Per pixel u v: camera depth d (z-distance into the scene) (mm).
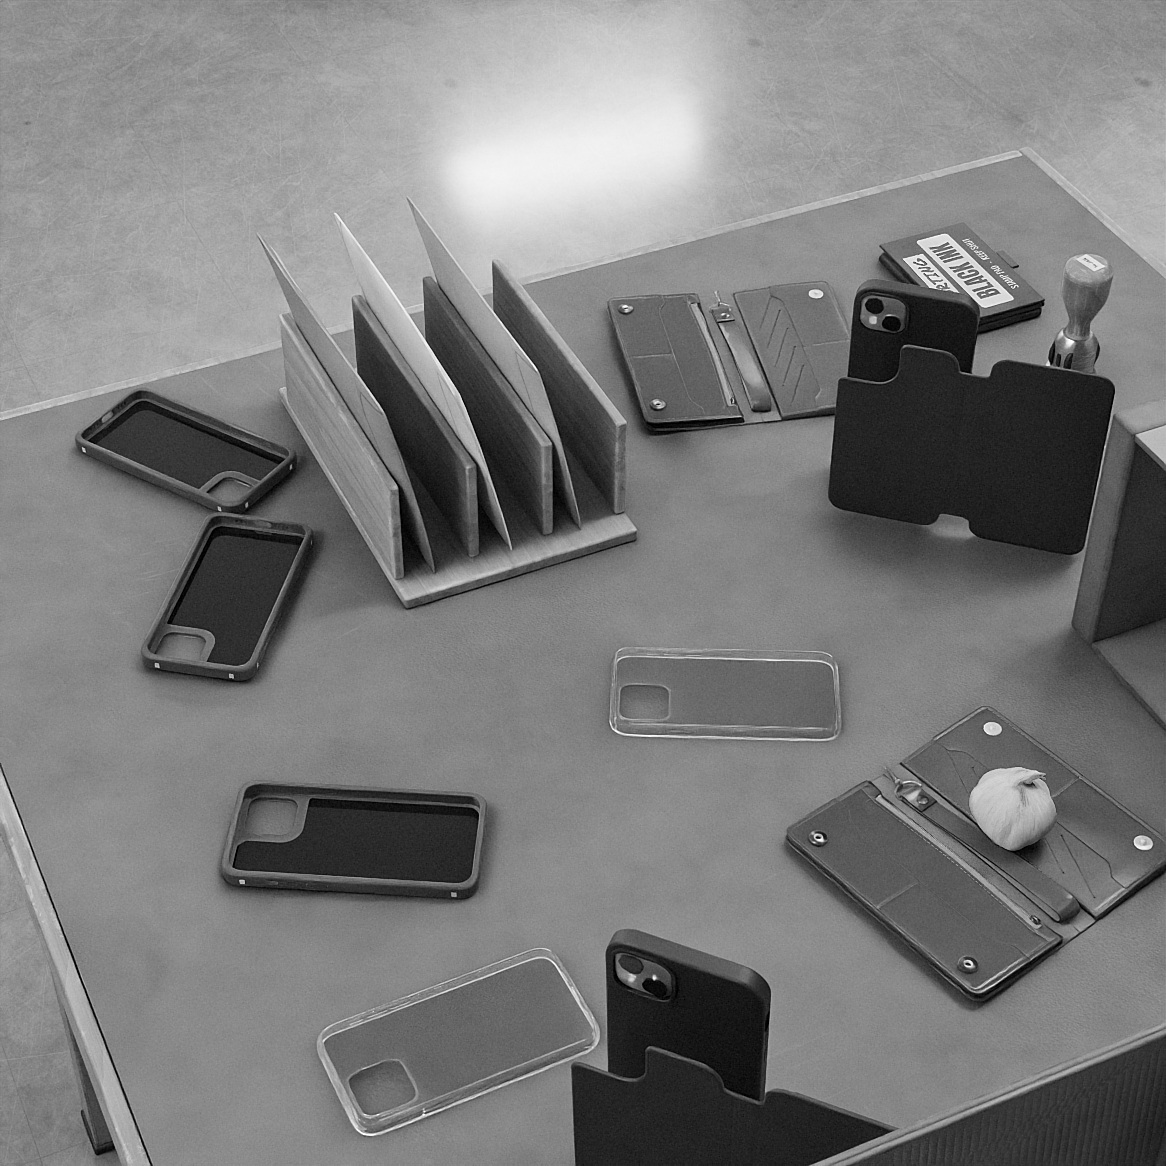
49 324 3148
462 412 1476
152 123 3538
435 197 3388
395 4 3822
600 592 1560
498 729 1464
